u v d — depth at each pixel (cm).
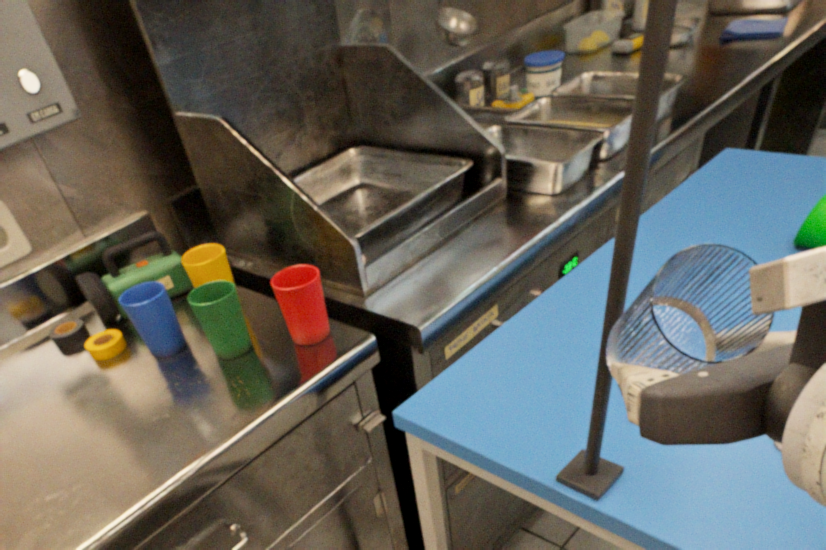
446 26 138.1
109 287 100.3
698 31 167.2
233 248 113.2
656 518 66.6
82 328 102.2
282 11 103.3
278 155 114.9
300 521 100.2
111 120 101.4
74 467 79.5
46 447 83.5
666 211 113.3
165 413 84.3
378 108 117.0
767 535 63.0
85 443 82.7
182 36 93.8
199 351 94.1
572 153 115.9
